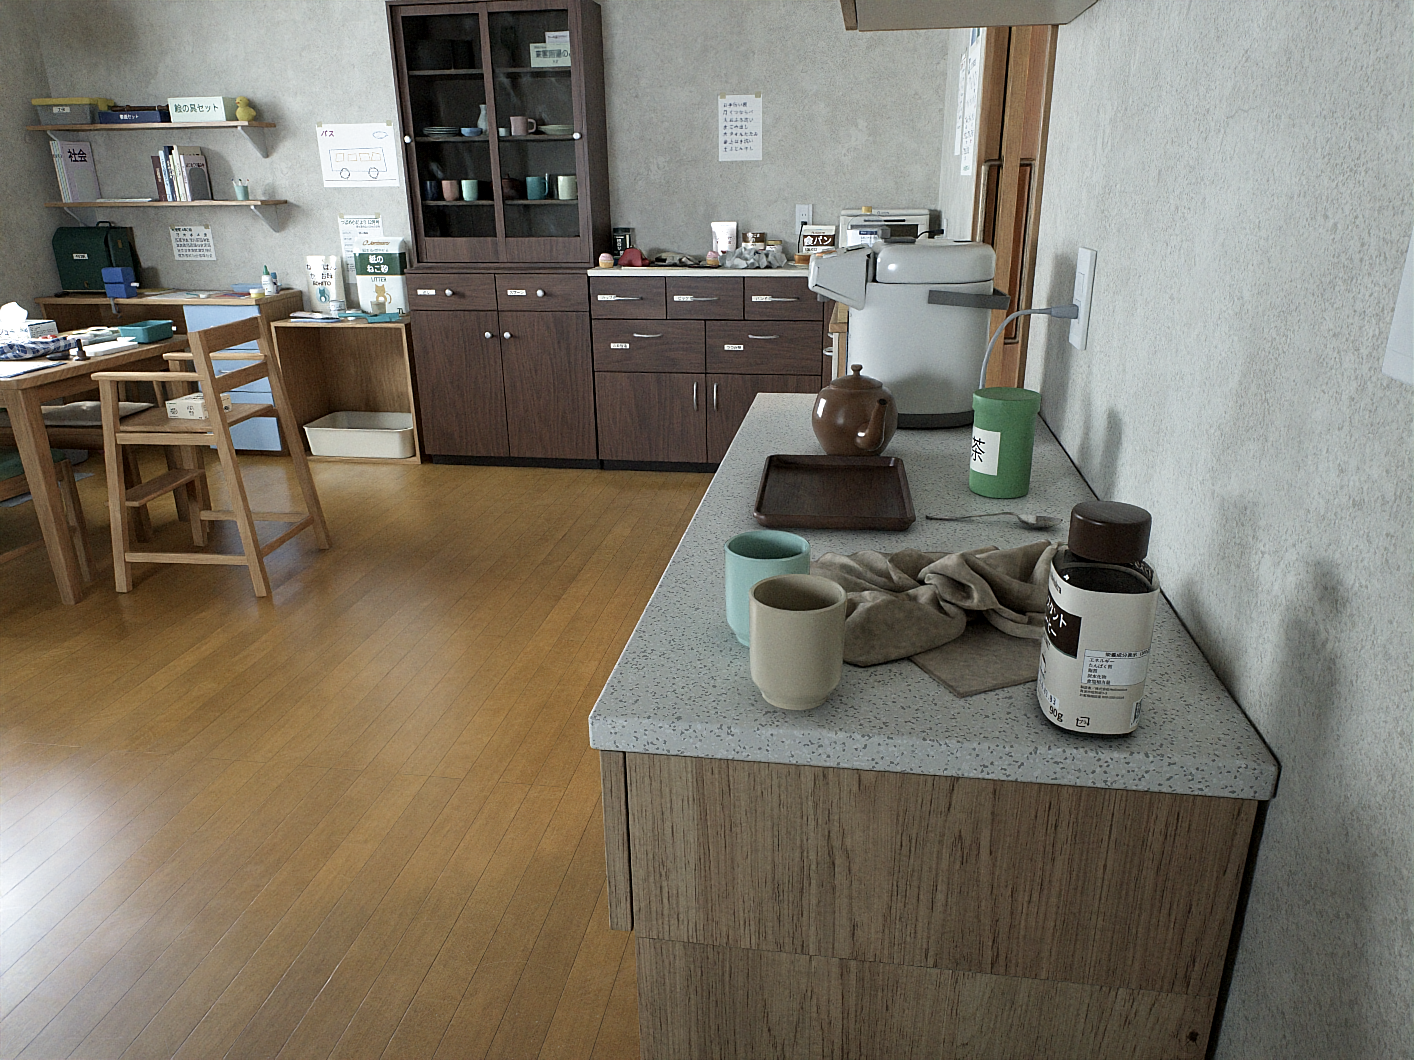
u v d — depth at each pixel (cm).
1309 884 57.8
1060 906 67.9
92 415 339.8
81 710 238.9
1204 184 81.2
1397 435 50.3
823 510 108.1
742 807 69.2
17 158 431.0
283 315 446.7
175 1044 146.1
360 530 358.6
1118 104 111.1
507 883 178.4
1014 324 261.7
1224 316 75.4
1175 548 84.7
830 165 406.4
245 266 460.7
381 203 440.7
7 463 287.3
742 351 396.0
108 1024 149.7
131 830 194.4
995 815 66.3
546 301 401.5
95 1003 153.6
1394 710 49.5
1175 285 87.7
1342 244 57.0
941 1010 72.5
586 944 164.0
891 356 139.8
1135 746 63.9
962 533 101.8
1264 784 62.3
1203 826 64.2
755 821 69.4
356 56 420.8
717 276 388.6
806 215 413.5
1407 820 48.0
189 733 228.3
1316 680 58.0
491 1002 152.7
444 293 407.0
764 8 390.5
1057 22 140.9
